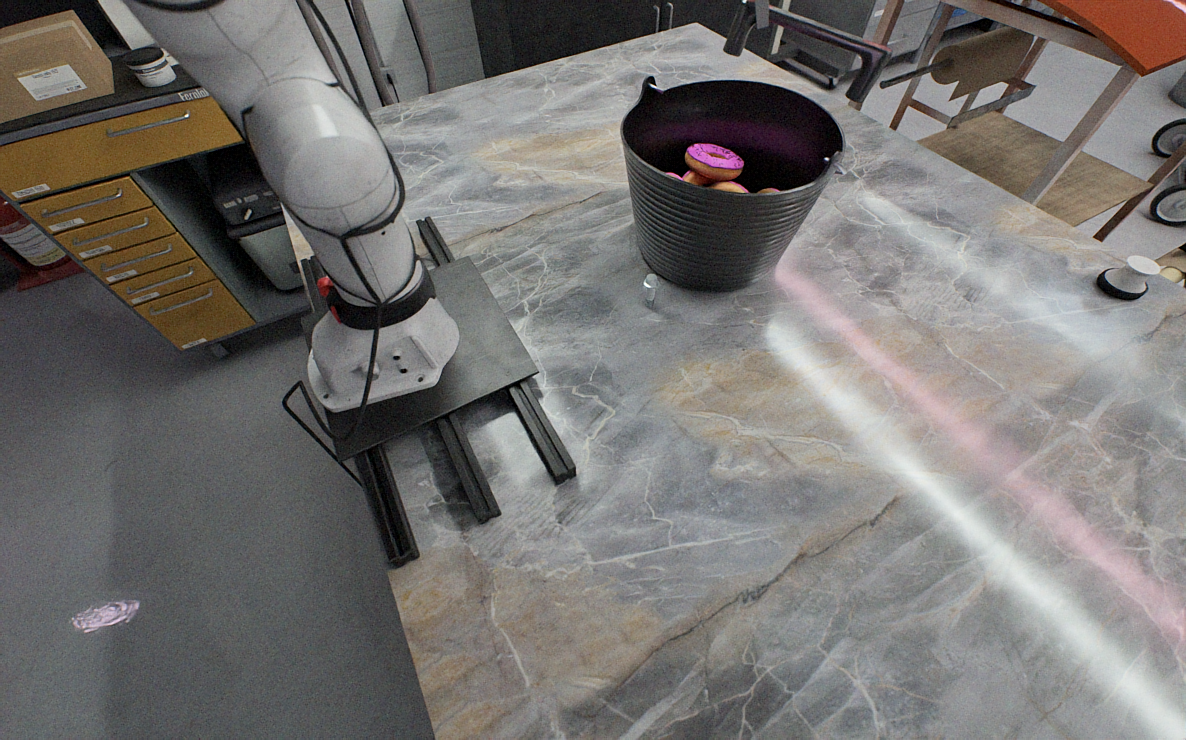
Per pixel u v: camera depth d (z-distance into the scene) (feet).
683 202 2.312
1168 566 1.903
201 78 1.446
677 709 1.688
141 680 4.377
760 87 2.761
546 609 1.887
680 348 2.607
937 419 2.309
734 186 2.818
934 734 1.627
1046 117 9.323
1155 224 7.455
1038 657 1.743
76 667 4.454
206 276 5.353
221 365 6.450
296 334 6.724
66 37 3.823
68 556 5.047
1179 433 2.228
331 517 5.191
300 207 1.429
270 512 5.245
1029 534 1.990
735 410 2.374
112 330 6.888
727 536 2.026
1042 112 9.433
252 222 5.506
